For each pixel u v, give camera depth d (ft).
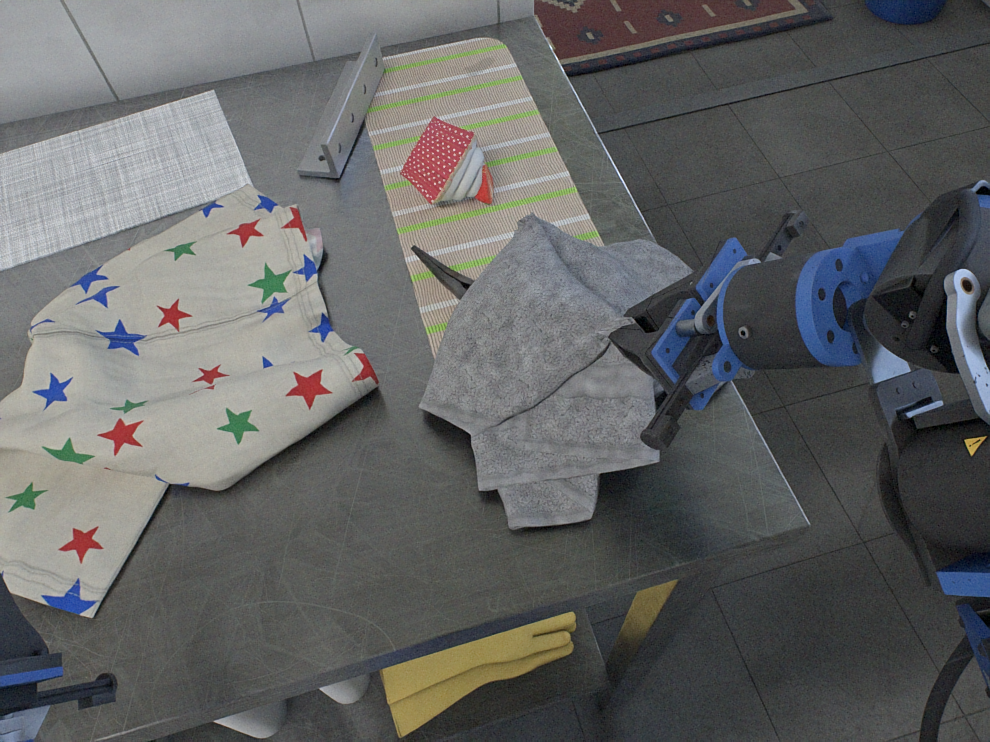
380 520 1.631
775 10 7.332
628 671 3.018
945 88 6.649
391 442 1.734
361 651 1.485
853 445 4.822
